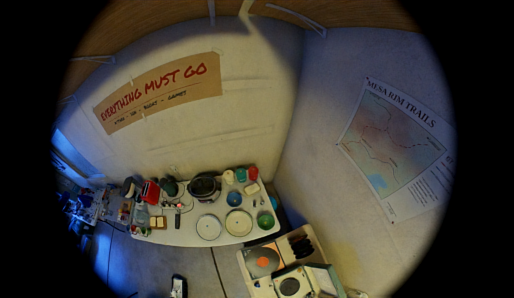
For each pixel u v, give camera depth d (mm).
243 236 633
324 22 203
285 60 549
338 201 480
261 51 478
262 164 1312
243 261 471
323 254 436
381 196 195
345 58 269
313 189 754
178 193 879
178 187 933
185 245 490
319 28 279
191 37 296
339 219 441
